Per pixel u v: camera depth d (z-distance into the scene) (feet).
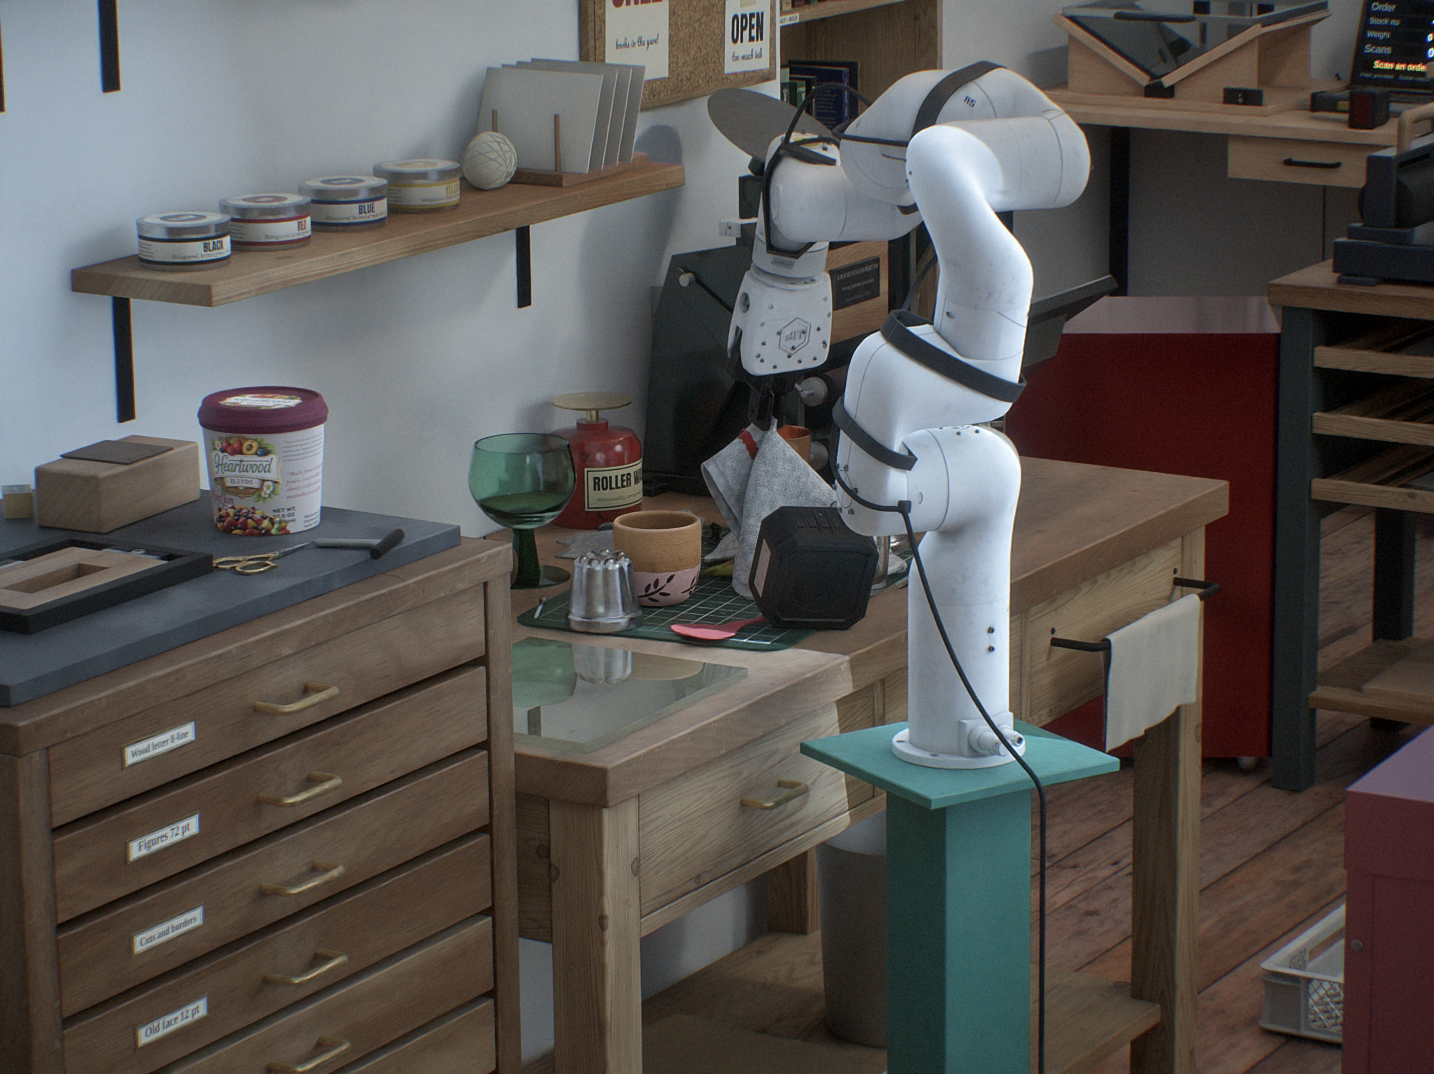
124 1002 10.842
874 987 15.498
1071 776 12.761
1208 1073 16.905
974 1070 13.039
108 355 13.088
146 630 10.947
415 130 14.337
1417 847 9.408
